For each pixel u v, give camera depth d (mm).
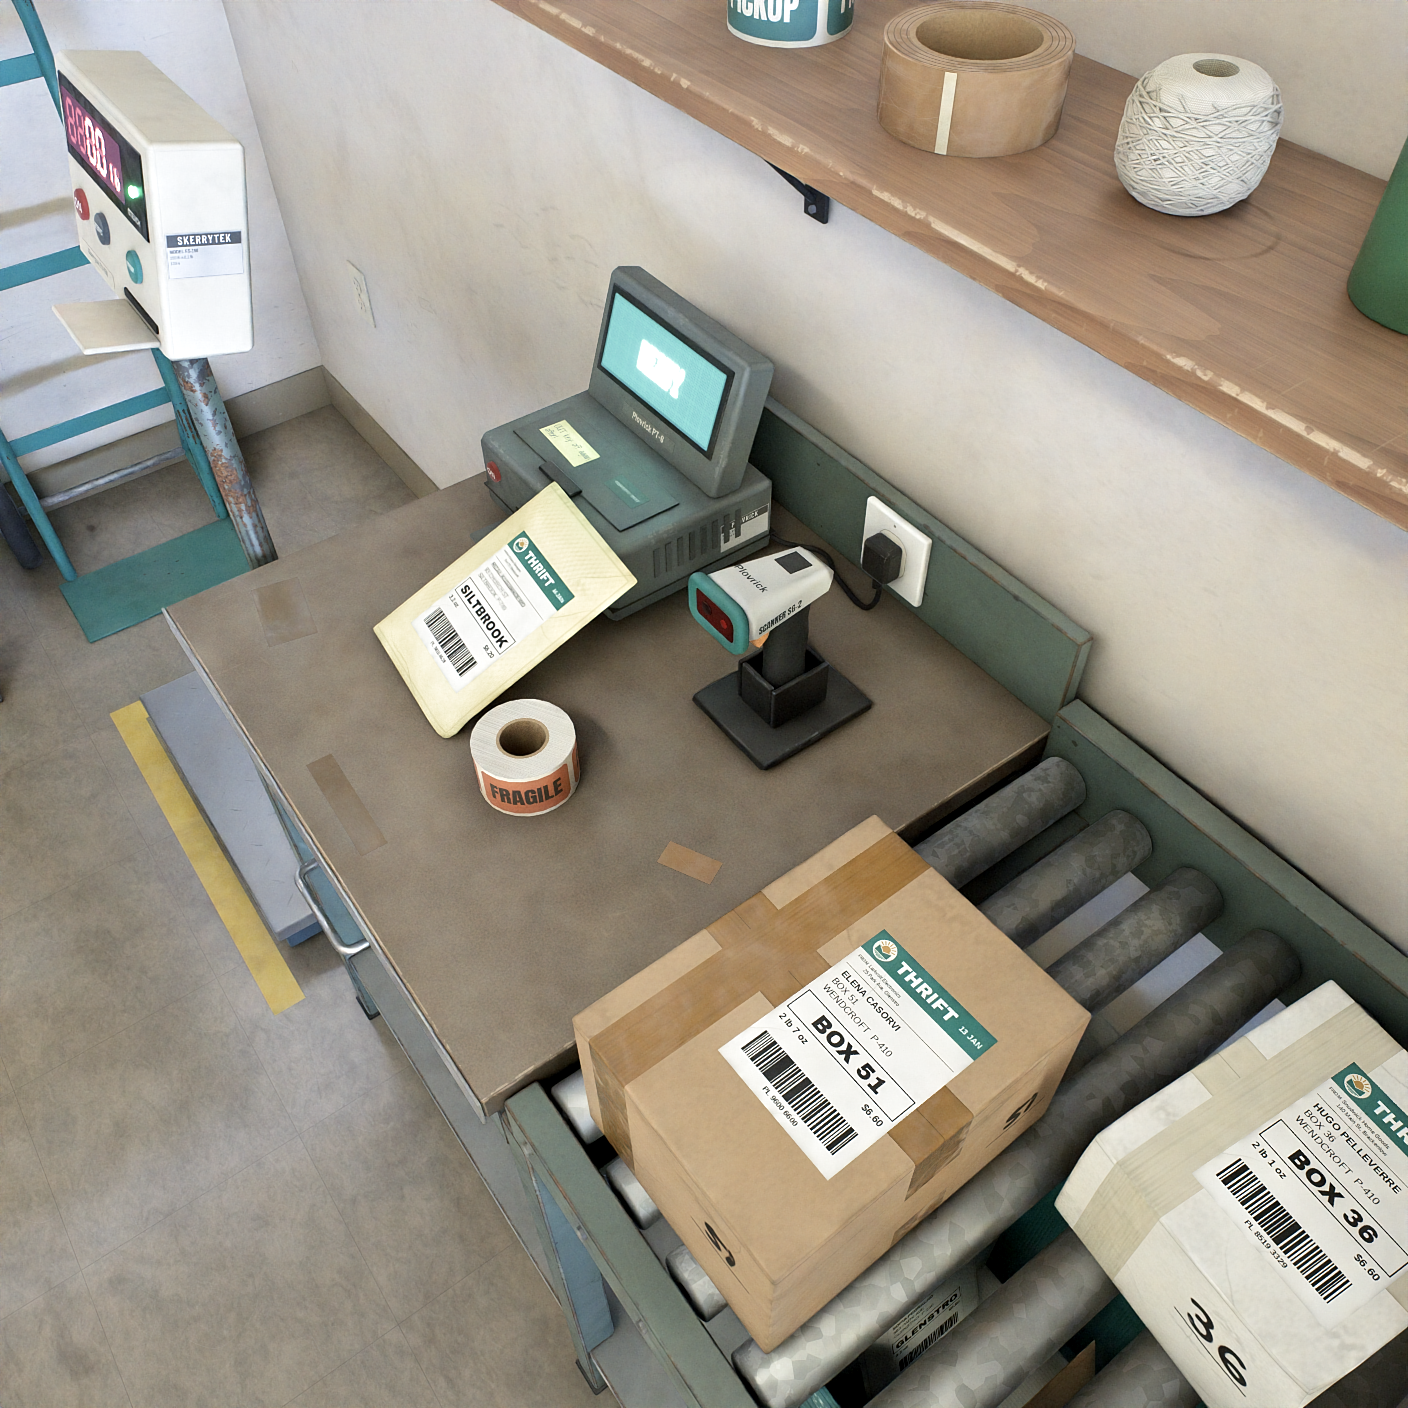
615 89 1325
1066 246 664
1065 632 1047
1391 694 870
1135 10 793
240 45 2269
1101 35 821
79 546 2555
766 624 981
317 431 2810
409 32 1671
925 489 1199
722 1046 758
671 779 1086
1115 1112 886
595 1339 1360
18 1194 1668
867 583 1251
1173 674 1037
